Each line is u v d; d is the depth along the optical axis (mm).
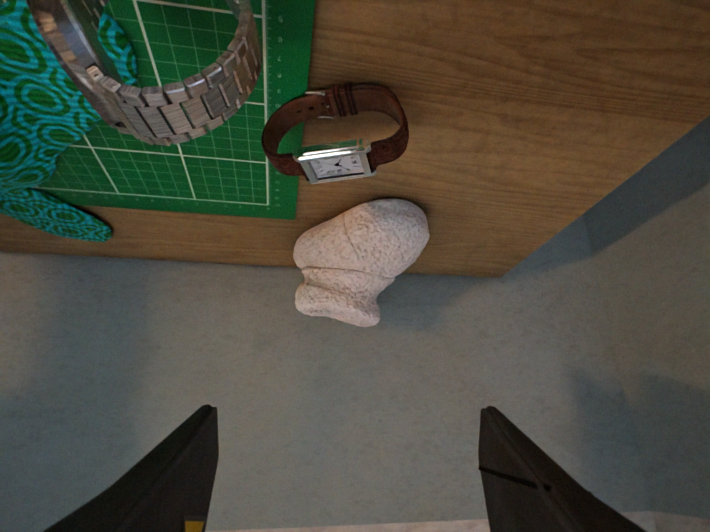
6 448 347
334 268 323
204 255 403
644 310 439
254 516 359
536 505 65
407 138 212
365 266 317
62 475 347
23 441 351
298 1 174
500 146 264
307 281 339
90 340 388
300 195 311
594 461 426
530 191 311
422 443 404
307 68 205
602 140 260
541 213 340
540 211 337
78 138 242
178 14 178
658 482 412
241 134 247
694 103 233
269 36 189
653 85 221
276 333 419
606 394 454
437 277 471
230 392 392
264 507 363
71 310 394
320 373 412
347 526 369
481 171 288
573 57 204
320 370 413
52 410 362
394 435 402
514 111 237
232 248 390
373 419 404
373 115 238
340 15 183
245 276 434
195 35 188
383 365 425
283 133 231
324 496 374
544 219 349
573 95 227
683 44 198
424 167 283
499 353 450
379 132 251
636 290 450
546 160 278
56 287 399
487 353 448
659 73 214
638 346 444
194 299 417
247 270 437
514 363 449
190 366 394
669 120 245
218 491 362
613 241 486
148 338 397
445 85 219
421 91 223
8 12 172
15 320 383
